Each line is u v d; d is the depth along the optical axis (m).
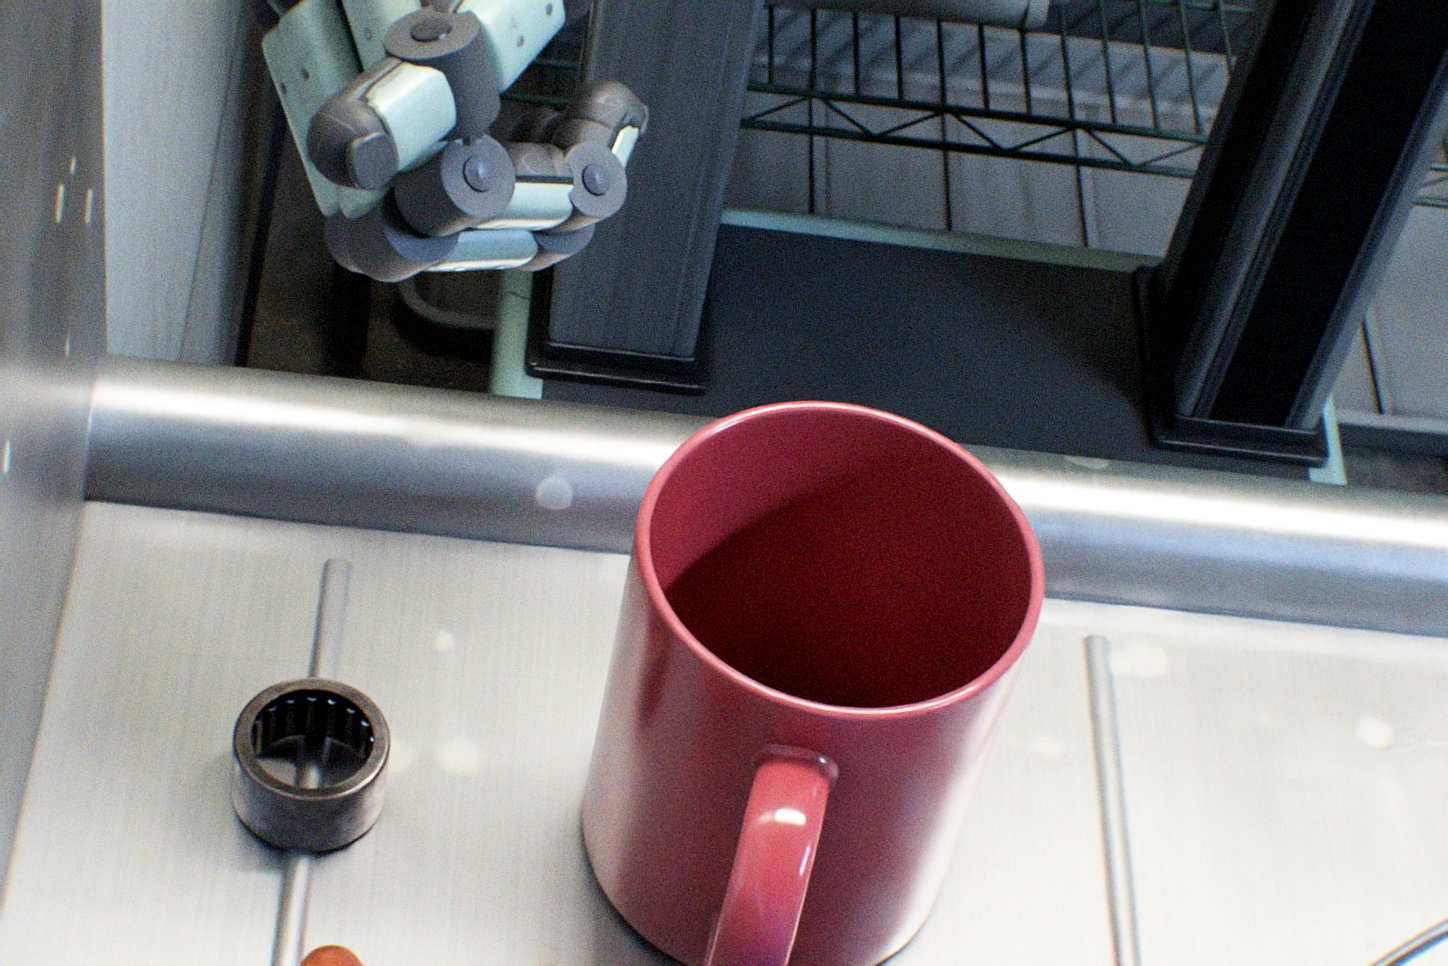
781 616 0.646
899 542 0.619
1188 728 0.682
